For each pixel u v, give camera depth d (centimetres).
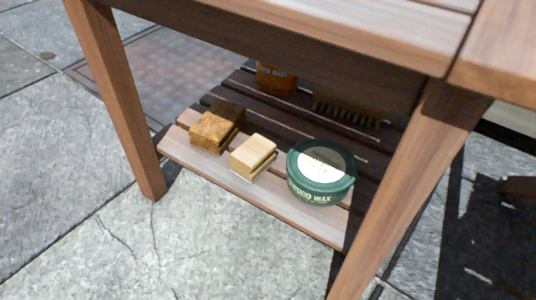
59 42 100.9
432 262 56.1
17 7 117.0
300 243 58.0
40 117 78.3
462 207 63.6
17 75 89.3
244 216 61.4
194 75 90.9
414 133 23.1
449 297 52.2
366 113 58.1
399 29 18.1
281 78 62.5
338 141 57.7
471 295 52.5
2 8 115.1
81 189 64.8
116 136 74.6
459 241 58.8
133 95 46.8
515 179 60.6
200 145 55.0
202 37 29.7
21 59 94.4
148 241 57.7
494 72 16.0
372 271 36.8
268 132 59.6
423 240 58.8
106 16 38.3
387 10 19.6
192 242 57.7
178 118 60.9
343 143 57.4
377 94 23.7
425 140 22.9
